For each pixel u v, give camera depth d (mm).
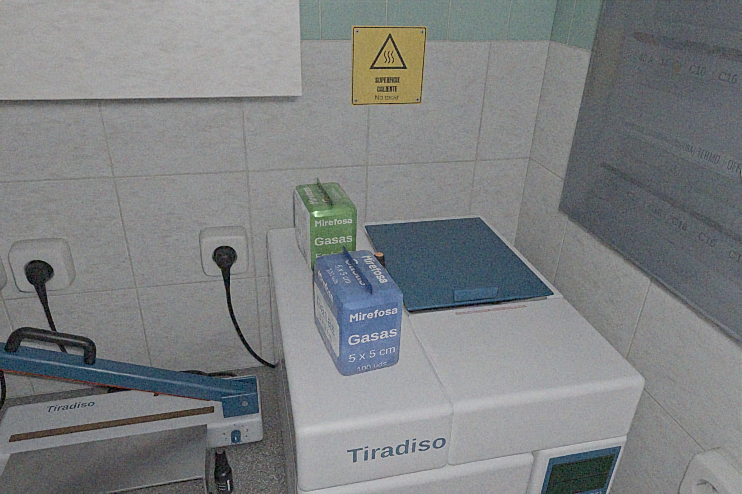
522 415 564
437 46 871
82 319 948
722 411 632
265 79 547
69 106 790
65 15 484
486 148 975
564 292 928
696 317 657
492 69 910
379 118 904
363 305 530
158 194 878
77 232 876
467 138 958
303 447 514
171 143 846
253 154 883
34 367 766
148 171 857
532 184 1002
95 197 857
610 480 655
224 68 533
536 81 938
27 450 811
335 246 744
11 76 496
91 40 497
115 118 811
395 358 577
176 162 861
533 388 564
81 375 789
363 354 557
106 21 493
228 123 852
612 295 805
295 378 567
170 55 517
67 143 812
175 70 524
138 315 969
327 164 920
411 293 710
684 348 679
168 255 930
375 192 965
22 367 762
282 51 538
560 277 936
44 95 509
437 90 905
